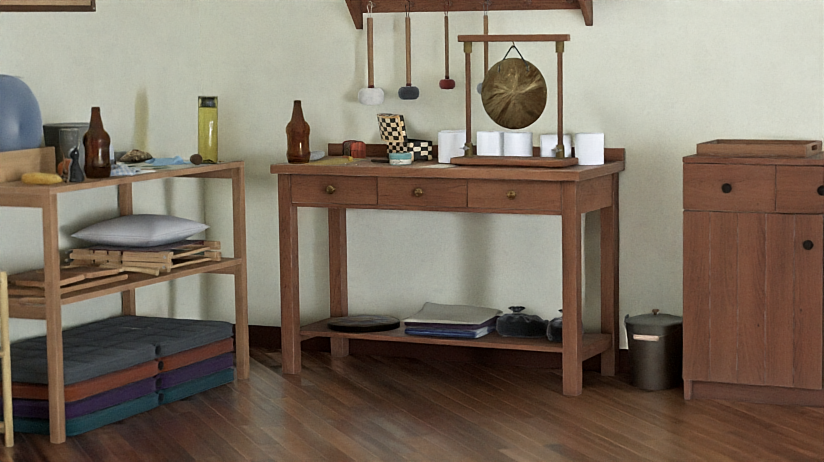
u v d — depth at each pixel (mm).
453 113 7200
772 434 5925
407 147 7044
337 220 7376
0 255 6533
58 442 5947
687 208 6401
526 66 6706
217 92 7651
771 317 6312
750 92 6684
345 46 7373
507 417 6241
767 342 6327
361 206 6881
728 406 6366
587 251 7018
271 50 7520
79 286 6143
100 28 7028
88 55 6965
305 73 7464
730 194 6330
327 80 7424
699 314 6421
